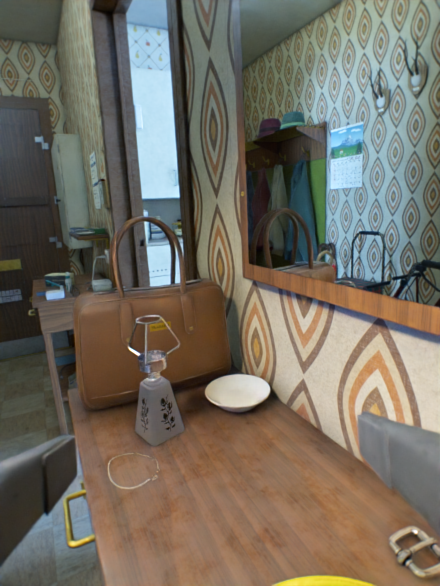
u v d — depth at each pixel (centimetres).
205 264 81.0
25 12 230.3
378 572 31.3
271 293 58.9
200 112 72.3
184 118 78.0
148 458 47.9
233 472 44.7
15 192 285.9
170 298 61.0
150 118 230.2
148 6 233.5
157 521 38.0
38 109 281.8
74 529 136.6
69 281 180.8
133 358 58.6
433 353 34.9
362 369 43.5
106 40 148.5
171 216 293.0
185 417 57.1
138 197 166.3
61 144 227.0
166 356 51.1
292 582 29.7
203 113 71.2
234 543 35.0
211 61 65.3
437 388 35.0
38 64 277.1
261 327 63.3
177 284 66.0
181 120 78.9
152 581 31.6
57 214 301.8
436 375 34.9
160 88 229.6
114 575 32.3
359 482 41.9
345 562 32.5
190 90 74.9
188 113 77.5
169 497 41.2
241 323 69.7
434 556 32.1
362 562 32.4
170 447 50.0
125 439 52.2
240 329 70.5
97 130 173.9
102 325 56.5
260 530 36.3
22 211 290.6
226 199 67.9
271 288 58.7
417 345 36.4
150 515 38.8
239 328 70.8
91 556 125.3
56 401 172.8
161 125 234.1
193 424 55.1
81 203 238.7
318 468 44.6
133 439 52.1
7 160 279.5
